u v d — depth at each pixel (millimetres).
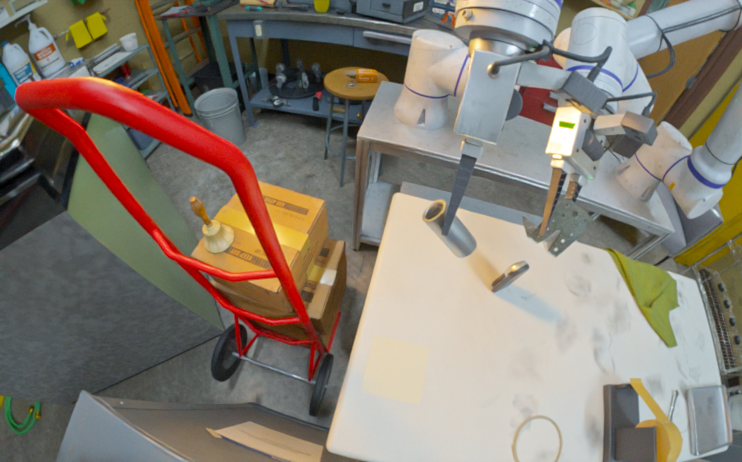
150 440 248
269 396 1010
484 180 1857
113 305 590
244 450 380
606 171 904
